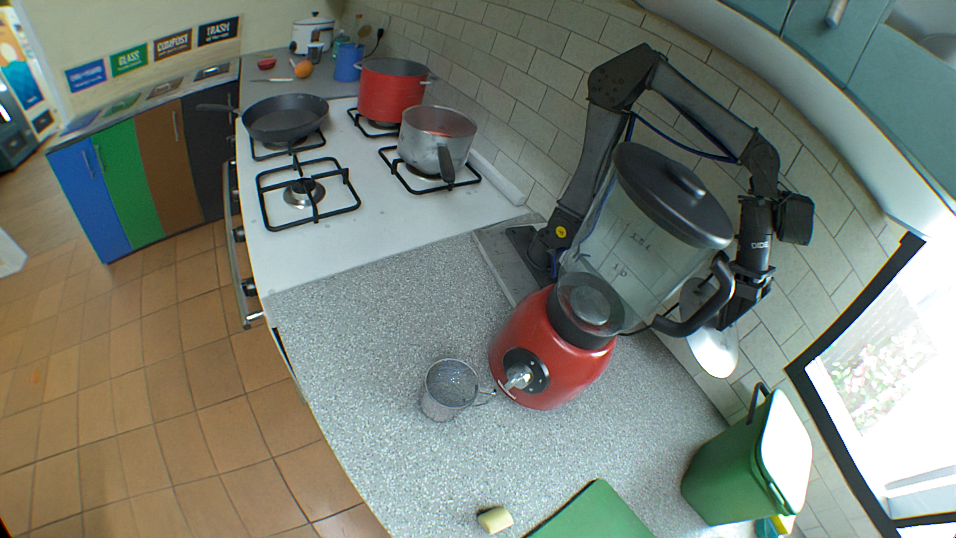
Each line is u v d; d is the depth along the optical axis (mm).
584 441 441
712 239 223
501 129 843
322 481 903
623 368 561
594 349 385
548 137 736
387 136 905
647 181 242
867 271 226
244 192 596
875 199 199
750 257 353
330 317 473
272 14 1201
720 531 308
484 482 365
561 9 578
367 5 1229
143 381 749
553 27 614
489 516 306
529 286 622
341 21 1521
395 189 744
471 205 781
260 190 561
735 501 277
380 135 872
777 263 399
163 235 1217
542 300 421
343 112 952
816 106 192
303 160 727
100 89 565
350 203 670
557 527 321
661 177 259
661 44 452
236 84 1078
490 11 727
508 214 798
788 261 378
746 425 357
